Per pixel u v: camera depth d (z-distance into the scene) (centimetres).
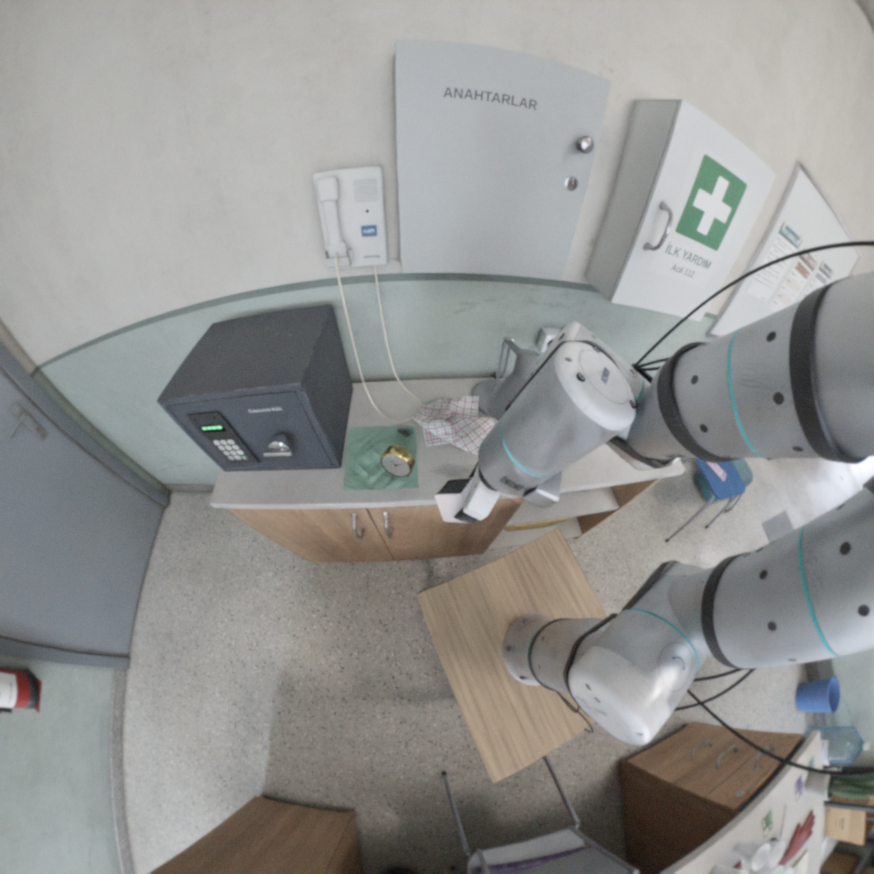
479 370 91.0
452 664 49.0
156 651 85.3
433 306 70.9
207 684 83.3
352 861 39.0
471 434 75.4
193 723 69.4
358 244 53.8
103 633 67.8
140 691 69.4
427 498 65.2
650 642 19.3
